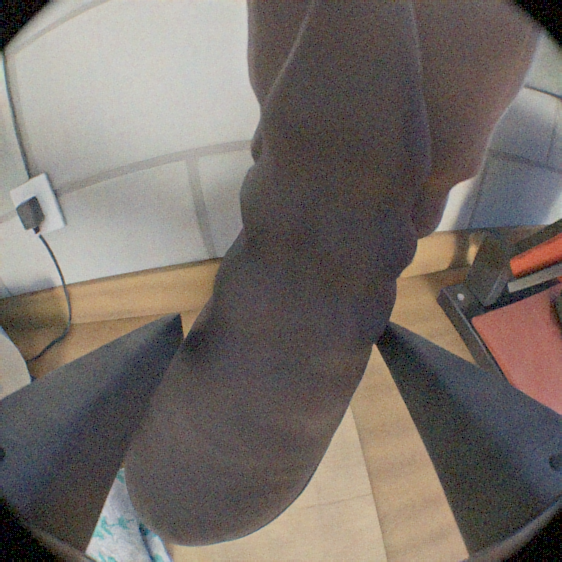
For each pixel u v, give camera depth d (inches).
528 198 14.65
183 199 11.80
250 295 2.85
